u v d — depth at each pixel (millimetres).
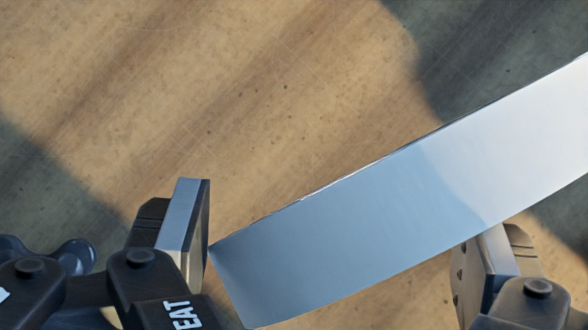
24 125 399
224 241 213
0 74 398
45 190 400
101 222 400
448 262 401
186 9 397
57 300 168
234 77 398
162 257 178
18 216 400
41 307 162
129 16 397
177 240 187
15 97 398
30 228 400
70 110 398
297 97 398
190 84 398
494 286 184
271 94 398
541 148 193
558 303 173
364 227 190
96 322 171
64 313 168
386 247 190
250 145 399
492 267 185
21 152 399
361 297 402
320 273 196
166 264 176
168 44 397
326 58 398
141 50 397
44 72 398
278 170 400
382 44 397
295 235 197
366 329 402
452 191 188
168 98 398
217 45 397
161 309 152
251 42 397
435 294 402
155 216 204
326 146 399
